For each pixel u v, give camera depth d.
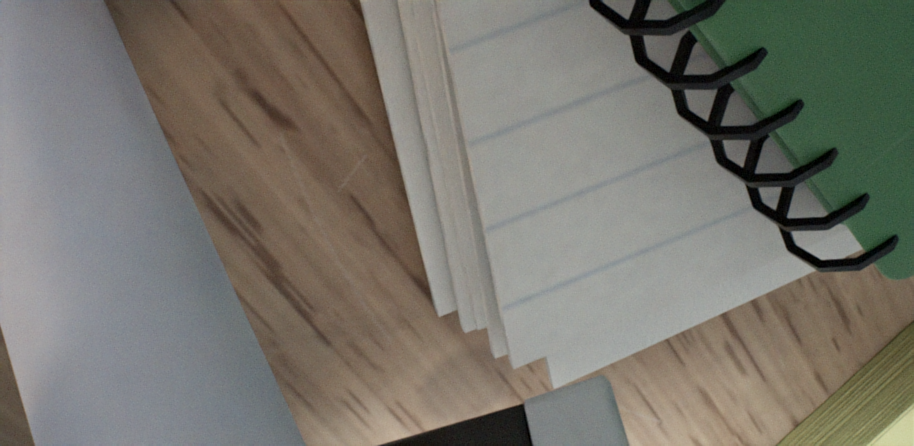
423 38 0.159
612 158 0.169
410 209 0.181
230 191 0.170
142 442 0.097
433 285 0.183
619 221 0.175
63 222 0.113
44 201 0.115
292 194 0.173
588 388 0.094
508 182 0.166
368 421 0.197
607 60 0.161
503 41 0.155
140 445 0.097
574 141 0.166
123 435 0.098
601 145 0.168
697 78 0.151
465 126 0.160
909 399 0.220
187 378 0.101
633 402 0.213
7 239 0.115
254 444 0.097
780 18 0.149
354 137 0.172
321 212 0.176
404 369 0.194
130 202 0.114
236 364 0.104
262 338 0.183
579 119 0.164
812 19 0.151
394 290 0.186
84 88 0.125
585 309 0.180
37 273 0.111
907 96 0.161
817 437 0.226
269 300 0.180
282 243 0.177
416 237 0.183
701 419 0.220
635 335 0.188
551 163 0.166
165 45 0.157
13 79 0.126
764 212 0.170
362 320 0.187
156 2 0.154
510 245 0.171
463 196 0.173
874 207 0.169
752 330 0.214
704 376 0.215
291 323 0.183
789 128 0.158
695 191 0.176
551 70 0.160
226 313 0.109
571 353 0.185
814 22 0.151
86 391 0.101
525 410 0.094
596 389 0.094
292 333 0.184
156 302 0.106
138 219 0.113
